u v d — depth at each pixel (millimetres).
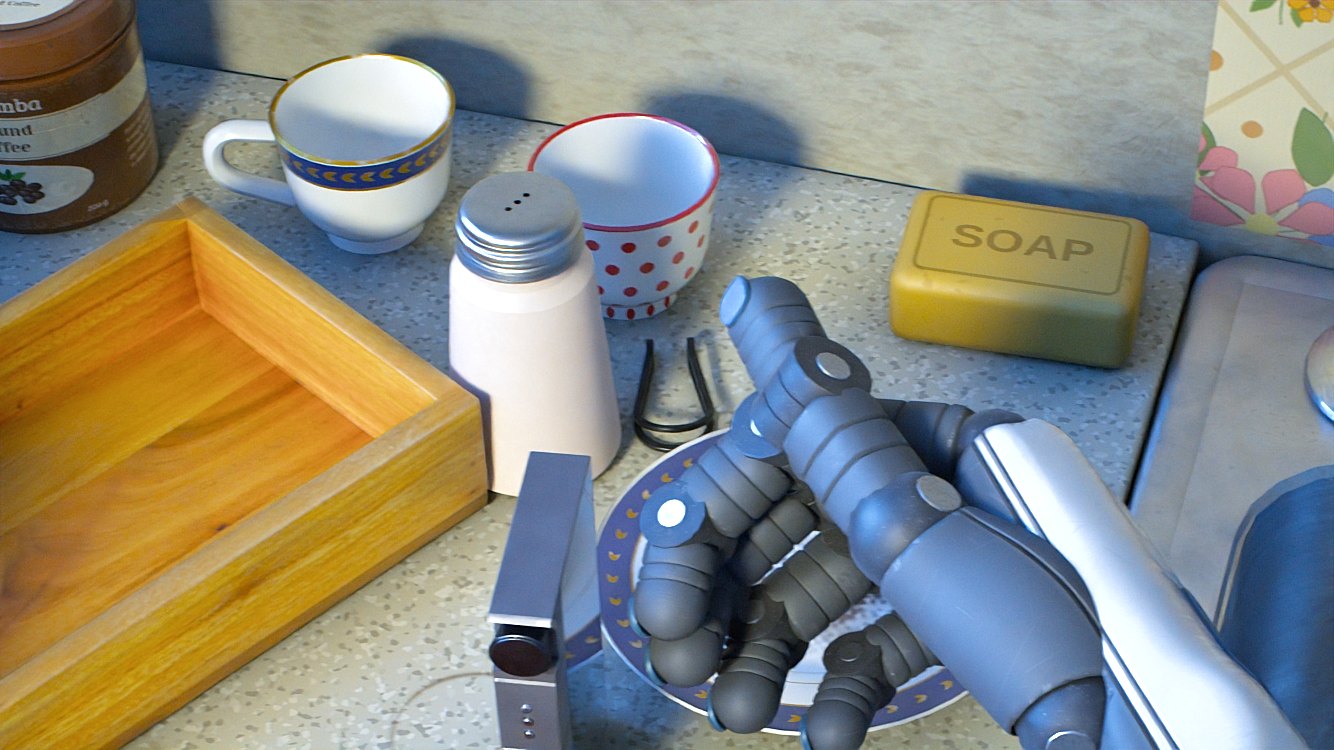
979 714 920
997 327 1013
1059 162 1065
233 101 1115
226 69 1132
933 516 747
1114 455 996
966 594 738
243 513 955
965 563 740
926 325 1019
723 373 1018
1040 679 731
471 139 1101
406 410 952
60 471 967
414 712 915
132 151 1060
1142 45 1016
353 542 926
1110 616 735
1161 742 721
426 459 929
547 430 950
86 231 1064
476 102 1113
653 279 1009
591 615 858
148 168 1075
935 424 782
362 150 1071
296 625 930
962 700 923
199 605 887
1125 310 1000
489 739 909
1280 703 1072
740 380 1016
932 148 1075
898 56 1047
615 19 1066
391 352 946
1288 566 1022
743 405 809
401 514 937
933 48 1040
